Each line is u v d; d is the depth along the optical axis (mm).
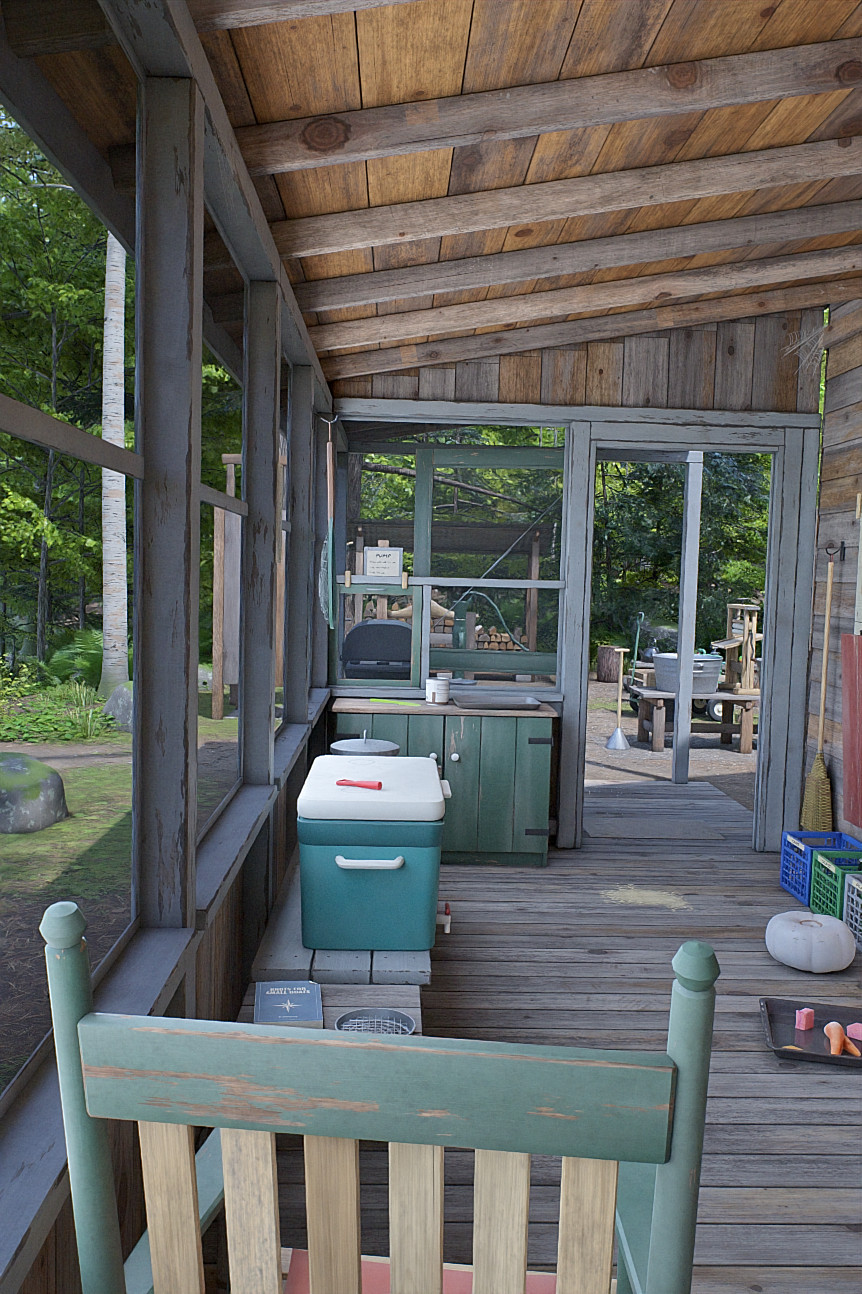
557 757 5405
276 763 3224
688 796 6738
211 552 15041
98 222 11572
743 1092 2870
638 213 3256
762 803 5389
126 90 1988
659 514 15699
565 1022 3288
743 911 4435
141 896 1741
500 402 5229
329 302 3434
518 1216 821
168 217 1662
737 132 2698
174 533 1699
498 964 3759
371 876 2651
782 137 2784
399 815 2633
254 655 2885
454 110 2227
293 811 4093
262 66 1978
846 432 4967
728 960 3861
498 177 2753
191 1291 880
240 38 1866
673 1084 755
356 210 2826
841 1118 2745
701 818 6130
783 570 5303
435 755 4913
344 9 1655
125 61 1883
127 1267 1078
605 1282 831
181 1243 866
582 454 5227
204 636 15334
